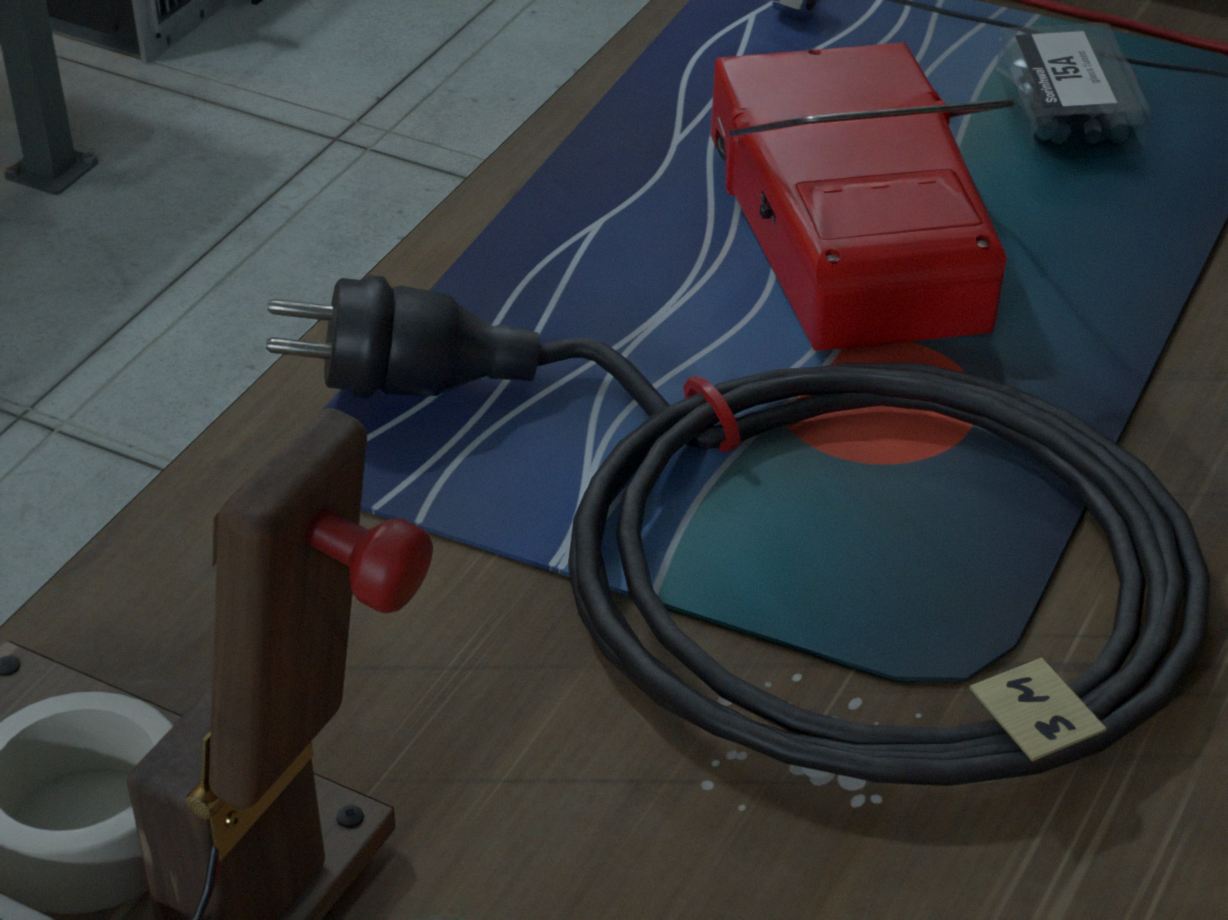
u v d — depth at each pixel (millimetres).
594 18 2605
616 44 933
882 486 728
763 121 814
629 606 693
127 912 592
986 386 750
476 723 658
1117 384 765
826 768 628
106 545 715
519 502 724
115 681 672
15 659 658
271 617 488
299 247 2283
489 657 678
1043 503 722
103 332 2184
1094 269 812
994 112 888
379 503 725
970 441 744
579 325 792
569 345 763
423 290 753
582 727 657
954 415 744
